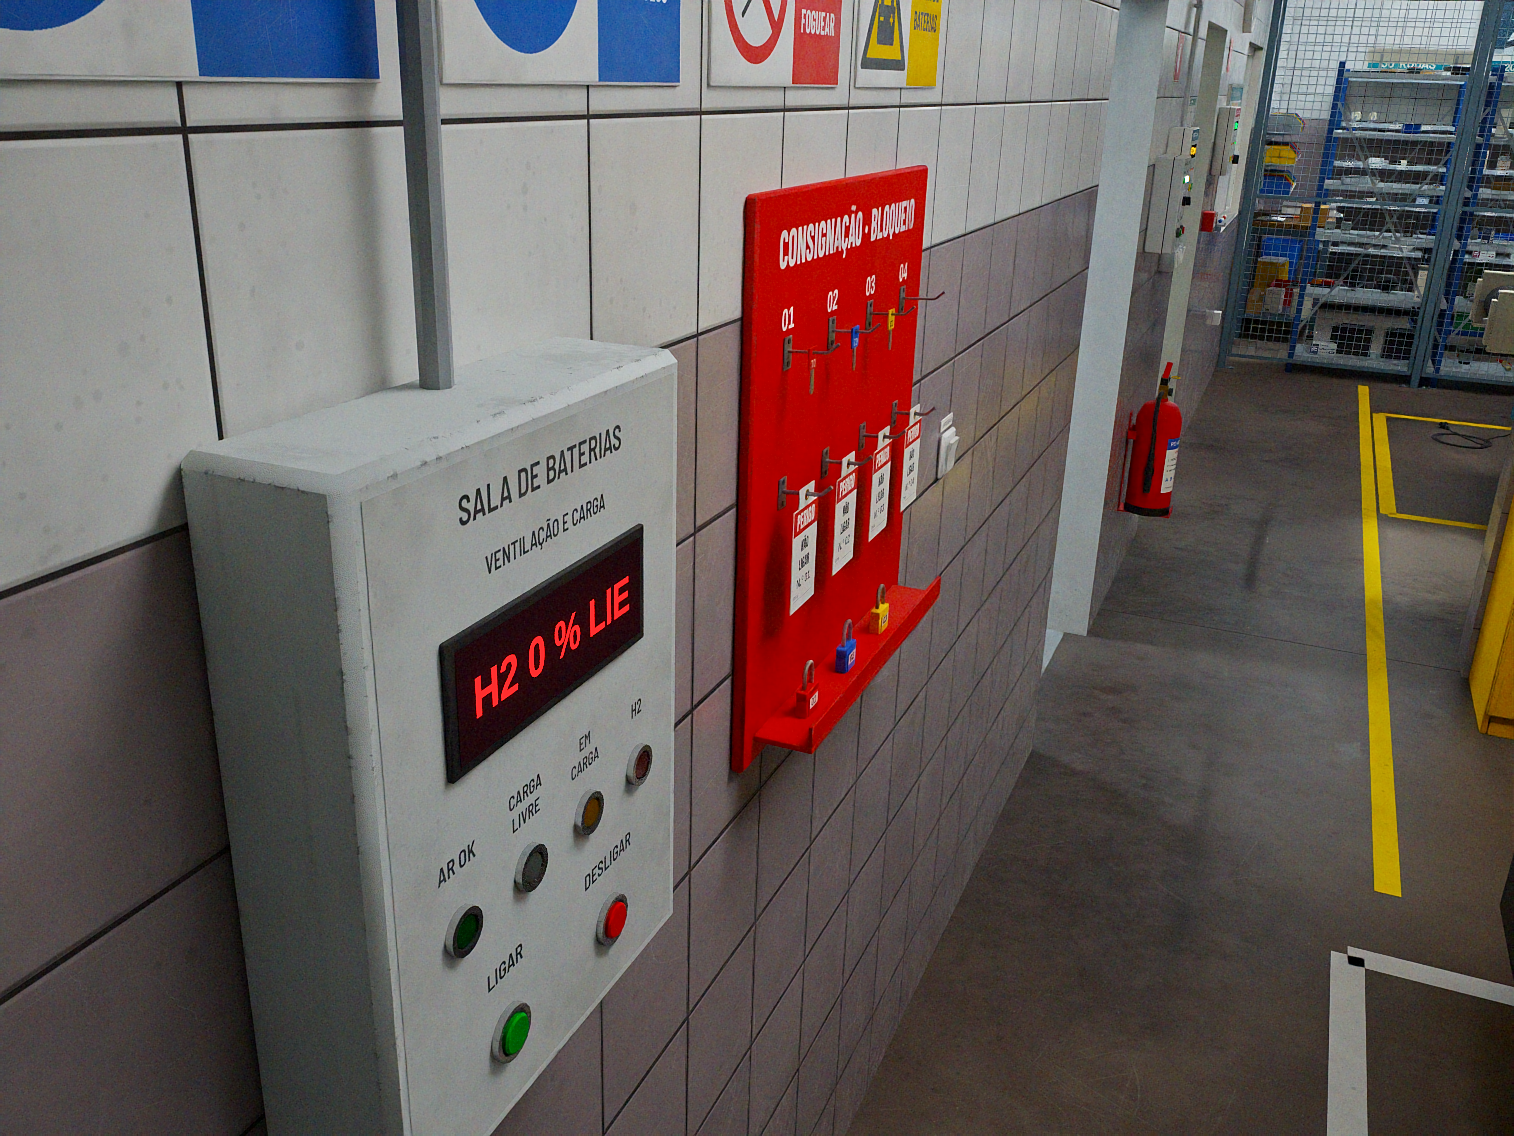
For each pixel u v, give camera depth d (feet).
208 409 2.288
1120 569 17.100
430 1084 2.654
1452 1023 8.946
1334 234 28.216
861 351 5.454
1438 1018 8.990
